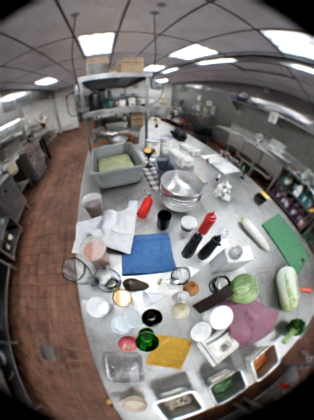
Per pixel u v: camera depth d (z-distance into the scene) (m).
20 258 1.326
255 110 2.300
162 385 0.174
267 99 1.763
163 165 1.095
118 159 1.171
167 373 0.224
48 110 4.781
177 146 1.639
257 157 2.346
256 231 0.653
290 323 0.216
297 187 1.539
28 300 0.950
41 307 0.941
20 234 1.610
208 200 0.918
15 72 0.749
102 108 1.234
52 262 1.381
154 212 0.835
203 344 0.300
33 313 0.853
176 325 0.395
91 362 0.595
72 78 2.950
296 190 1.569
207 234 0.719
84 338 0.798
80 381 0.362
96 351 0.292
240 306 0.388
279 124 1.814
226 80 2.490
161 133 2.070
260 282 0.478
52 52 0.759
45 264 1.345
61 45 0.663
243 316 0.363
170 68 2.756
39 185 2.549
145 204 0.800
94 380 0.416
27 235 1.616
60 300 1.062
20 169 2.154
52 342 0.664
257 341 0.246
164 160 1.067
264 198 0.893
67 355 0.594
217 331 0.334
